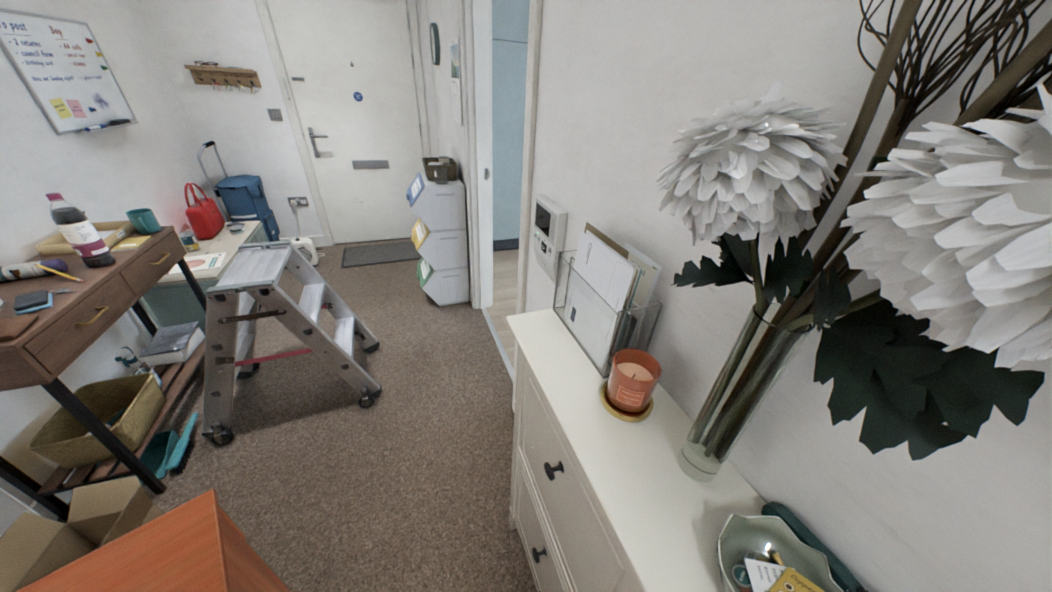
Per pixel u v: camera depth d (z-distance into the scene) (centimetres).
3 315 99.6
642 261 61.8
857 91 31.7
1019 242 15.7
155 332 177.2
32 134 137.2
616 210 69.8
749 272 36.3
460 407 176.9
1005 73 20.7
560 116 86.4
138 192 188.4
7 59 132.2
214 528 61.8
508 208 314.3
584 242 68.1
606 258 61.4
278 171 283.1
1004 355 20.2
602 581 55.0
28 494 114.1
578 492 59.2
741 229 30.6
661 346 62.8
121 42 193.0
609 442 53.2
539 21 88.2
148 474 127.5
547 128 94.5
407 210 338.1
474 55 168.9
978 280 16.6
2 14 132.0
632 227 65.7
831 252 32.6
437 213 216.5
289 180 289.2
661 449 52.8
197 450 148.8
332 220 317.9
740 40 41.1
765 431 45.5
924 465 31.1
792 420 41.9
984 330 17.8
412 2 257.2
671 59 51.2
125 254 134.1
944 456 29.7
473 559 121.4
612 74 64.7
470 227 218.4
